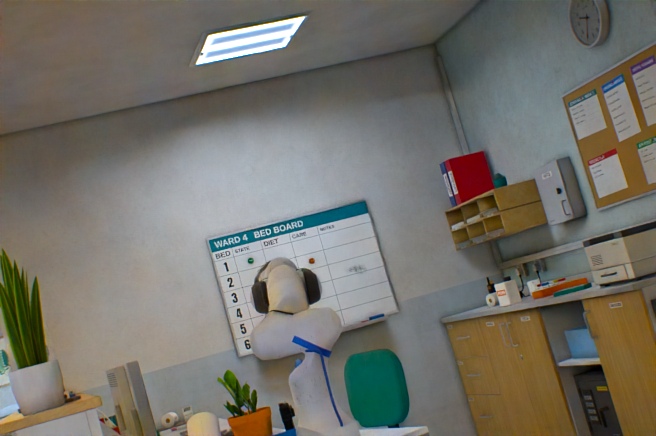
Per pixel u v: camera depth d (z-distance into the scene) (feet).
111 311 20.856
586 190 18.885
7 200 20.716
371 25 20.419
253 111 22.226
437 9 20.603
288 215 22.046
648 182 16.932
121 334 20.832
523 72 20.000
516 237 21.980
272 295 9.970
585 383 17.606
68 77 18.253
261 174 22.047
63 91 19.030
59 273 20.732
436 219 22.832
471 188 21.976
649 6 15.877
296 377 9.443
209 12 16.857
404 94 23.122
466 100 22.640
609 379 16.413
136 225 21.248
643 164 16.941
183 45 18.263
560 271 20.537
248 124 22.154
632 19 16.357
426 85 23.284
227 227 21.692
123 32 16.655
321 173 22.369
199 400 20.992
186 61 19.317
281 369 21.489
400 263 22.472
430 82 23.319
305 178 22.265
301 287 10.042
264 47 19.720
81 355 20.583
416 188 22.835
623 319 15.588
